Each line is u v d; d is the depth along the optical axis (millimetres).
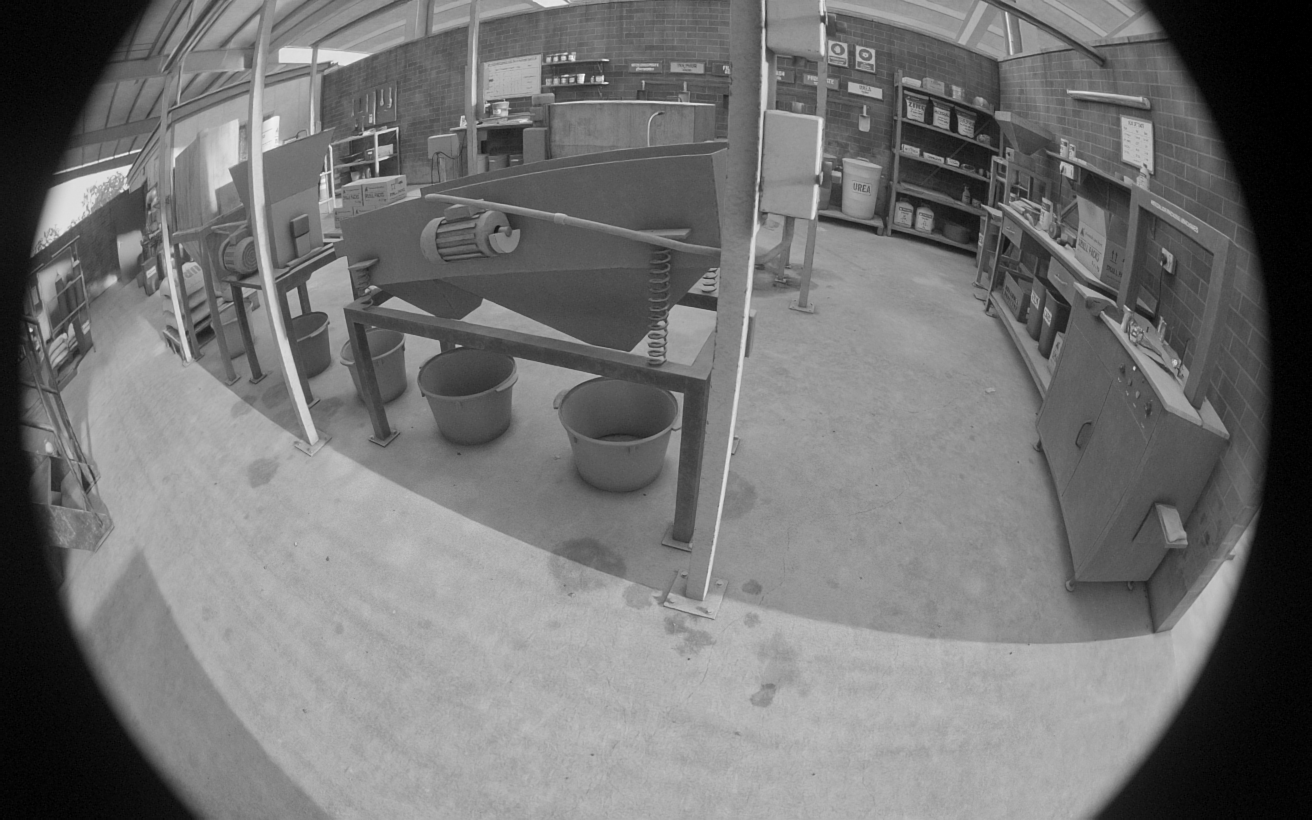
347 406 2041
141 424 1723
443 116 6121
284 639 1021
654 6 4562
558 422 2004
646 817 767
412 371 2300
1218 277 473
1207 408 663
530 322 2734
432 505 1592
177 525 1235
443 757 851
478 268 1343
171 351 2520
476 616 1245
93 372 2219
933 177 4505
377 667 1041
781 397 2178
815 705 1018
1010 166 2685
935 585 1301
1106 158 1622
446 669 1084
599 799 809
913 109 3984
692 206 1069
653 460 1646
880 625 1209
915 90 4071
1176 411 678
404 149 6594
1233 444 512
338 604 1191
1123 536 913
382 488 1635
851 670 1095
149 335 2829
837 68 4307
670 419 1743
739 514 1611
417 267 1420
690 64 4833
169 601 912
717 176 1042
